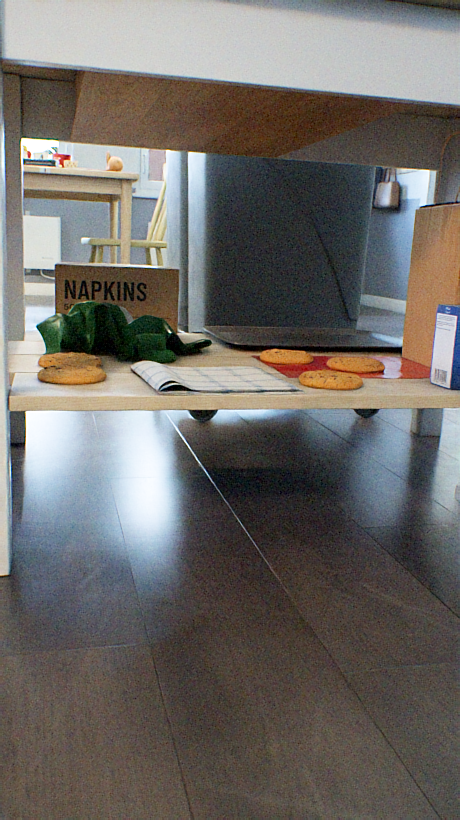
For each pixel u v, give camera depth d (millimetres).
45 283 5957
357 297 1928
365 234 1894
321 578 1004
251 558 1059
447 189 1703
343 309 1927
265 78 916
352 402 1034
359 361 1246
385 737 679
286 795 600
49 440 1636
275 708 714
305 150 1632
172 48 883
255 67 911
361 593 965
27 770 615
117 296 1442
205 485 1376
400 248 5910
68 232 5913
